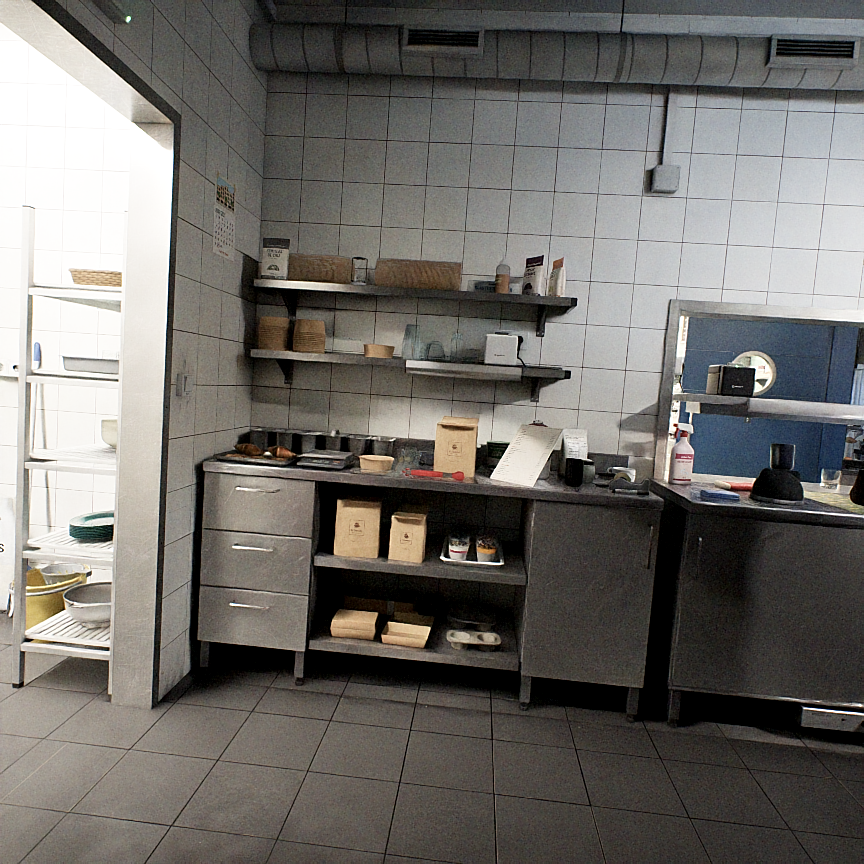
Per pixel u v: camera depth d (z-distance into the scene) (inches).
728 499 94.27
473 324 114.35
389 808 71.73
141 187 83.50
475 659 95.70
